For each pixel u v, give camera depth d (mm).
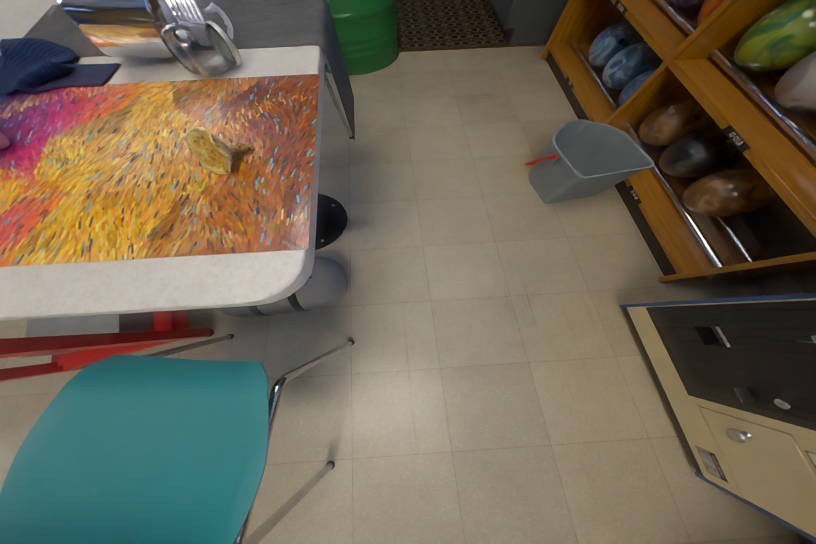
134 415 454
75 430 442
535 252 1046
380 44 1432
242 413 446
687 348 701
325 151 1291
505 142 1301
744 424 597
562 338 907
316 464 767
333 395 842
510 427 800
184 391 467
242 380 470
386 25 1374
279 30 449
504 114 1387
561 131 1009
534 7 1465
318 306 836
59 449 432
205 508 401
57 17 478
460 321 936
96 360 772
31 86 378
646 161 923
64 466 424
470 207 1141
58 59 403
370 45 1410
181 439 440
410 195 1172
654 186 1060
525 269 1016
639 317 844
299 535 703
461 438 790
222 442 434
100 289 257
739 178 814
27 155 333
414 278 1006
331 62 485
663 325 762
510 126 1348
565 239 1069
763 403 558
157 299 252
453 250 1054
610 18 1382
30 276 264
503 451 775
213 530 389
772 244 914
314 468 764
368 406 828
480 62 1582
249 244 275
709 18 752
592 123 996
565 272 1009
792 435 522
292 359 889
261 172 316
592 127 1013
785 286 907
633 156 960
